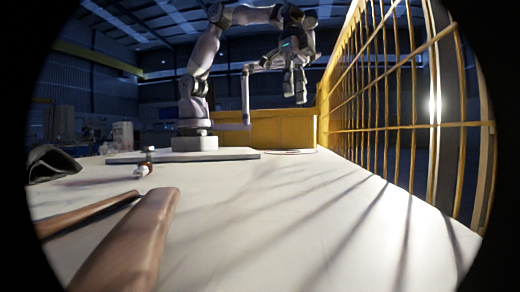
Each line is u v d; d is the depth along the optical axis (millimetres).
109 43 17907
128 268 68
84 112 15936
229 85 20301
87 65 15854
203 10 15362
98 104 17317
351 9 521
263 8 502
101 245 83
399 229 122
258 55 19646
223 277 85
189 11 15170
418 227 122
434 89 218
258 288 78
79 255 94
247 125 707
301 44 413
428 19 209
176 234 125
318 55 686
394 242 107
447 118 850
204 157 500
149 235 95
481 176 1055
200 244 113
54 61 12653
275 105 10925
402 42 16955
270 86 19756
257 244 113
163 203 143
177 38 19409
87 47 15584
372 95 17984
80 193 212
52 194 202
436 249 95
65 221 115
